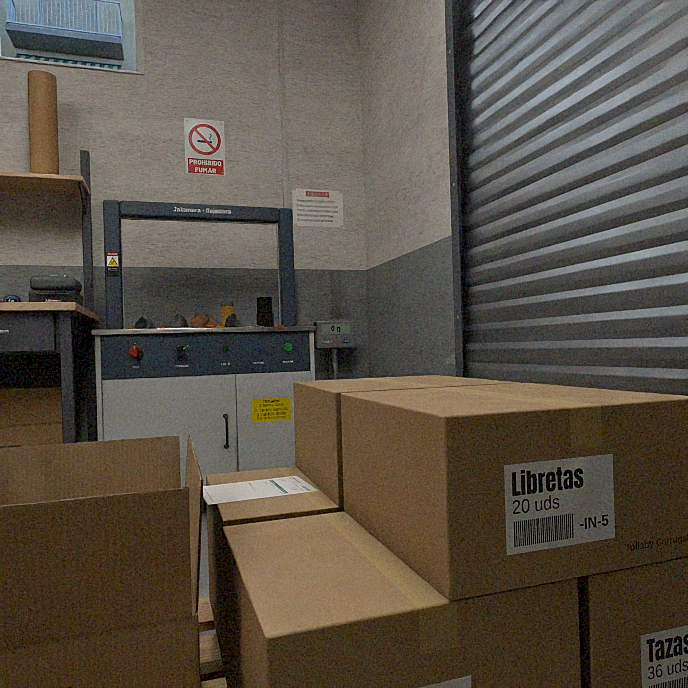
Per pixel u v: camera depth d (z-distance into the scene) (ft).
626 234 4.559
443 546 2.039
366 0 10.536
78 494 3.452
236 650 2.521
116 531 2.173
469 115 6.942
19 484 3.366
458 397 2.687
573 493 2.175
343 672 1.883
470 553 2.033
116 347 7.530
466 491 2.031
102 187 9.538
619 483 2.244
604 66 4.831
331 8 10.801
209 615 3.943
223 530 2.903
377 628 1.923
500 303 6.315
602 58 4.833
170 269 9.854
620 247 4.628
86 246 9.293
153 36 9.815
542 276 5.590
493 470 2.067
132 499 2.182
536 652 2.126
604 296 4.805
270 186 10.403
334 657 1.874
